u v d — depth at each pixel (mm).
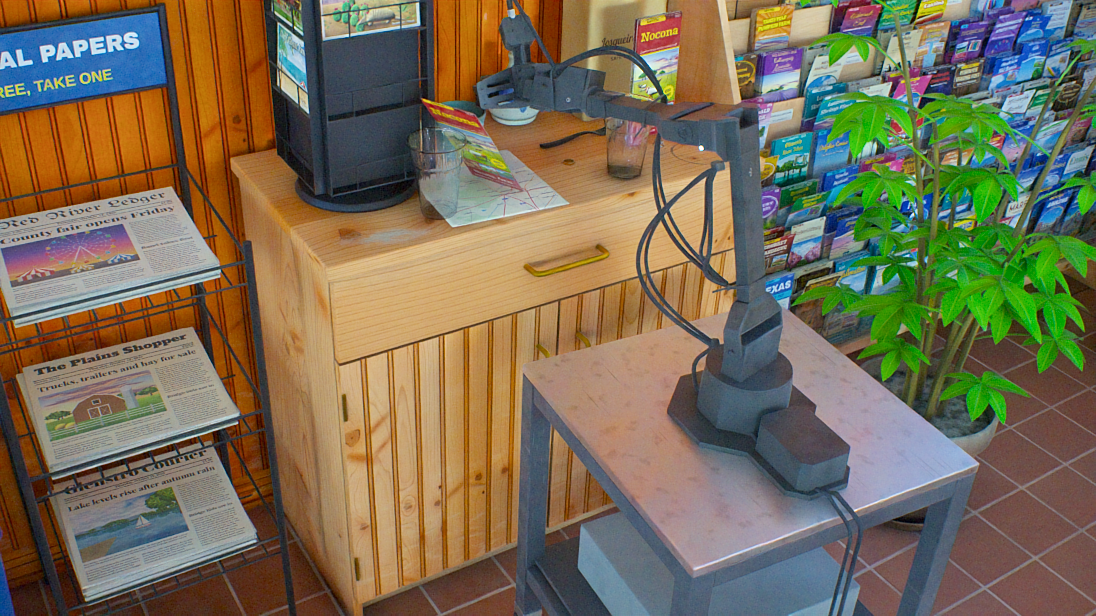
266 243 1857
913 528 2260
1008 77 2647
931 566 1601
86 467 1648
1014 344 2895
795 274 2340
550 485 2081
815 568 1732
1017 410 2644
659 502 1432
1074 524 2303
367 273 1628
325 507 1965
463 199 1770
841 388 1661
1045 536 2268
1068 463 2477
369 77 1633
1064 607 2097
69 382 1794
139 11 1673
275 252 1823
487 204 1757
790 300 2374
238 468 2226
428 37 1649
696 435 1539
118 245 1631
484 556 2166
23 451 1951
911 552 2220
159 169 1810
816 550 1767
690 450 1525
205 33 1778
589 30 1970
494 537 2062
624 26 2007
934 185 1932
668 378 1670
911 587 1650
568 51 2043
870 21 2397
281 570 2125
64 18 1651
